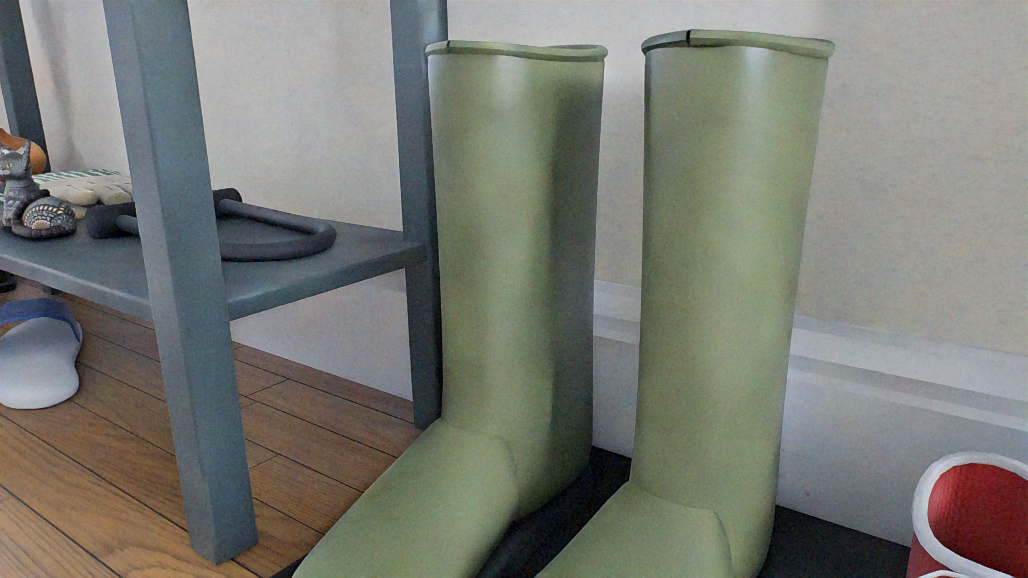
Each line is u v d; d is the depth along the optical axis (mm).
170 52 431
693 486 400
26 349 877
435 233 643
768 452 424
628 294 600
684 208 367
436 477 467
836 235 499
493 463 474
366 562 415
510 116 433
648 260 392
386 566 412
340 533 442
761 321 385
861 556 504
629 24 550
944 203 456
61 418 745
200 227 464
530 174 450
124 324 1023
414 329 679
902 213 472
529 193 453
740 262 367
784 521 534
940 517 432
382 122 726
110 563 522
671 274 380
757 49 336
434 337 667
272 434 706
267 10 787
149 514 580
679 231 371
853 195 486
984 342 462
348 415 743
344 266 575
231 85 856
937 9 434
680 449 400
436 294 658
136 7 411
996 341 458
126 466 651
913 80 450
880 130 468
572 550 406
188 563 521
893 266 482
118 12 419
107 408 766
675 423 398
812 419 521
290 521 568
